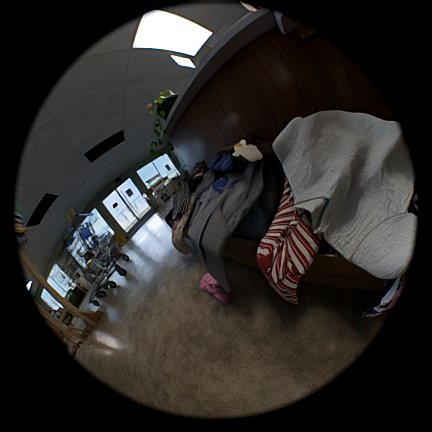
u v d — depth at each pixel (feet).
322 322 0.299
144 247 4.303
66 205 3.740
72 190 3.834
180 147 3.048
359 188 0.259
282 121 1.144
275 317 0.612
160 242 3.646
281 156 0.691
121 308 1.499
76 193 4.581
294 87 0.630
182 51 1.581
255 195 0.737
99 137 3.469
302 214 0.540
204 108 1.694
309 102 0.659
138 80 2.138
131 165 11.849
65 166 2.048
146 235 5.897
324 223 0.424
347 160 0.275
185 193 2.028
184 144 2.853
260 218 0.884
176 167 17.475
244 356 0.398
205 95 1.438
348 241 0.291
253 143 1.003
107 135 4.008
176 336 0.772
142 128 6.746
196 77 0.962
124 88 2.017
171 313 1.128
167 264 2.289
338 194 0.360
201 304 1.121
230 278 1.280
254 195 0.744
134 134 6.630
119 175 11.039
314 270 0.525
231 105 1.401
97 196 8.978
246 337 0.568
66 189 3.037
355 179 0.280
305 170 0.518
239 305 0.911
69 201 3.993
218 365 0.369
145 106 4.493
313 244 0.444
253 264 1.129
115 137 4.924
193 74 0.910
